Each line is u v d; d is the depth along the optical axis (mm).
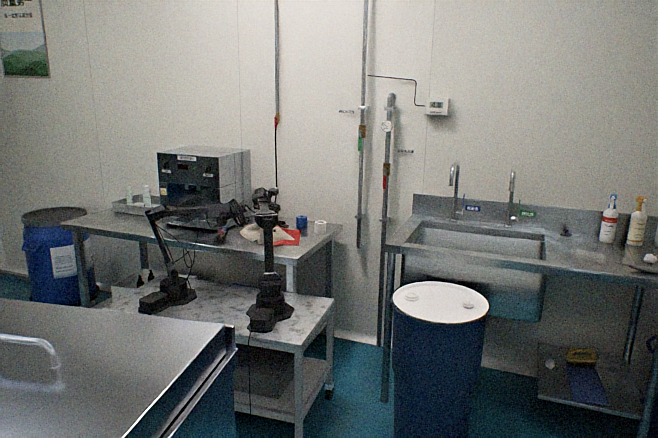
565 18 2430
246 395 2293
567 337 2795
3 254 4255
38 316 1305
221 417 1271
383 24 2731
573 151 2558
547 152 2602
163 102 3341
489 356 2980
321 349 3118
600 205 2575
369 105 2865
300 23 2889
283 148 3118
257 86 3077
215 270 3528
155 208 2360
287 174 3151
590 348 2766
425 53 2692
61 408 952
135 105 3425
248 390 2306
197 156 2766
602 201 2568
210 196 2994
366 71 2824
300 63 2947
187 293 2474
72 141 3696
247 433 2378
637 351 2684
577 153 2554
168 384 1032
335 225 3023
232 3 3003
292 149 3098
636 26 2339
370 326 3208
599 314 2706
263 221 2276
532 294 2251
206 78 3186
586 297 2708
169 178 2868
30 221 3203
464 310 2082
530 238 2618
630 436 2407
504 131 2649
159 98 3344
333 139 2990
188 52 3186
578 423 2491
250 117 3145
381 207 2989
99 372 1068
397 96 2798
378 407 2583
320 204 3122
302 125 3037
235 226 2965
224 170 2790
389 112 2772
